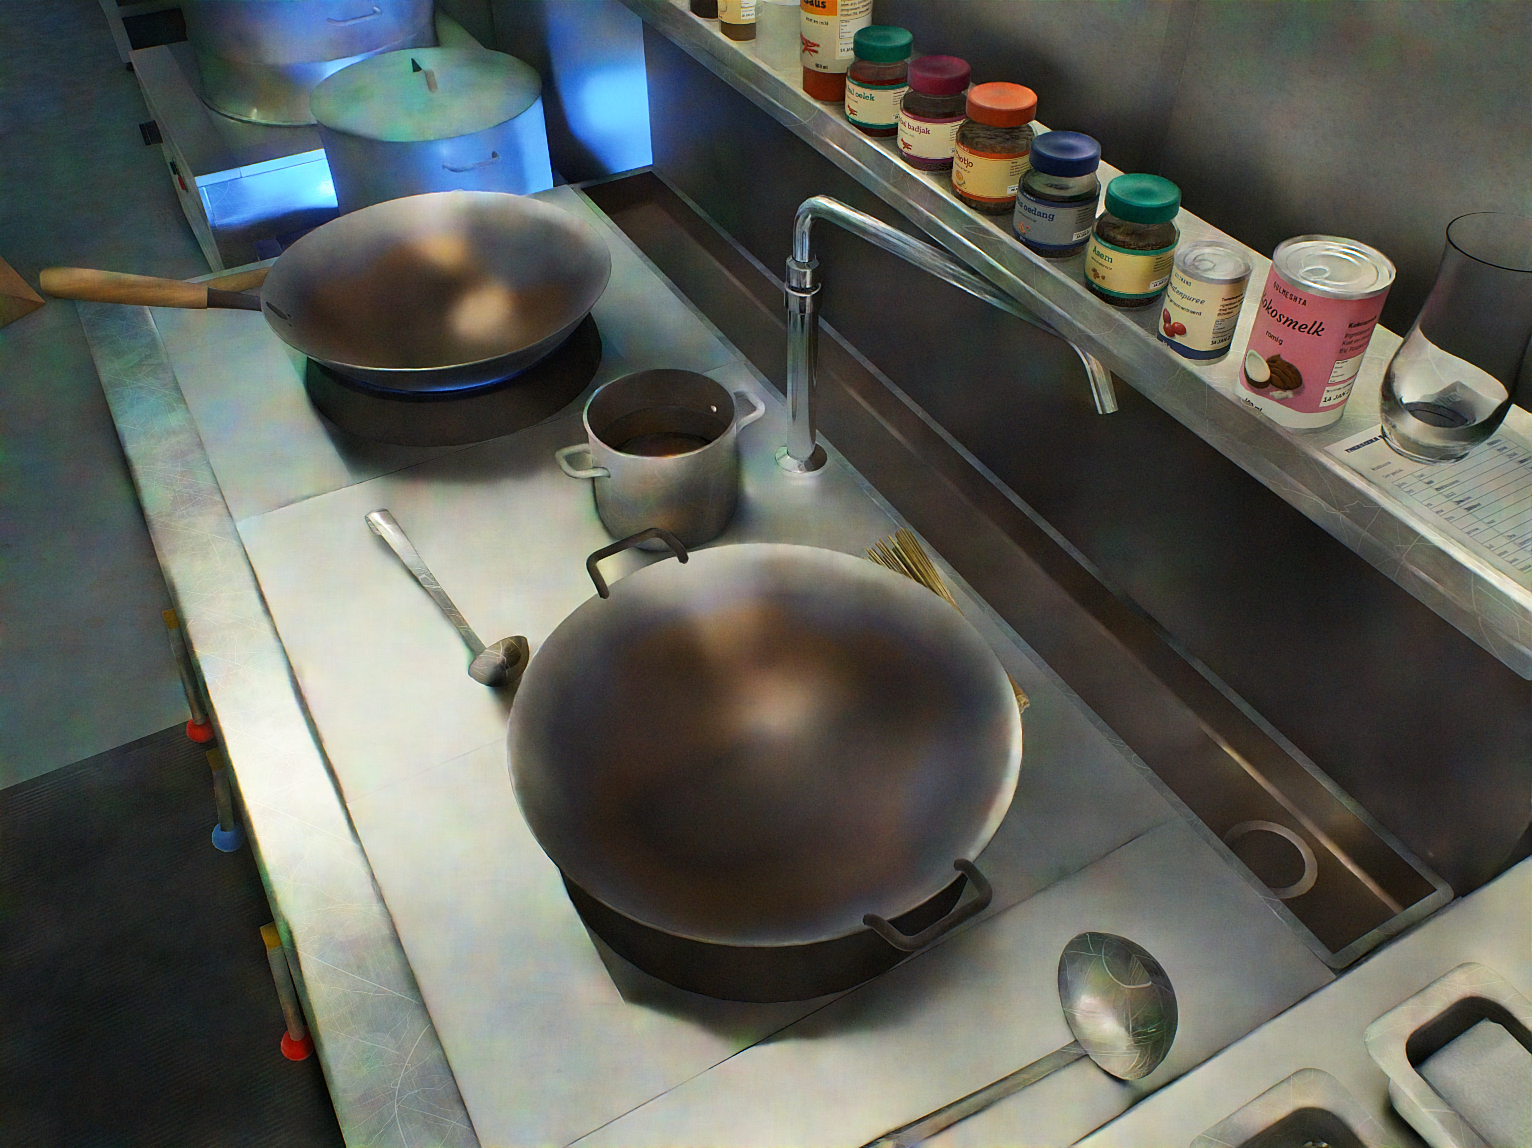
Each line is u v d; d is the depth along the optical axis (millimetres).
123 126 3884
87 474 2667
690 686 1141
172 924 1890
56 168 3683
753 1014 955
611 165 2507
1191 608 1198
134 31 4434
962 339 1382
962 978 975
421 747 1141
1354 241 847
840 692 1137
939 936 856
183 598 1255
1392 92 987
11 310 3093
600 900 890
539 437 1470
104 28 4455
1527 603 721
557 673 1072
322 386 1485
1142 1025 926
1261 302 855
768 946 864
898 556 1302
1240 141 1131
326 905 1004
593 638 1106
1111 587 1284
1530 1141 701
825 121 1204
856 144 1170
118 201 3537
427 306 1633
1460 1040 750
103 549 2497
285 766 1104
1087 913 1015
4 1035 1767
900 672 1119
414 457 1445
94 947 1864
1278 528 1063
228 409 1513
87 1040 1761
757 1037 942
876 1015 953
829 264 1586
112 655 2292
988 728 1034
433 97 2019
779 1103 906
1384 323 1064
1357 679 1044
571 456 1444
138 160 3718
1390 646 1001
